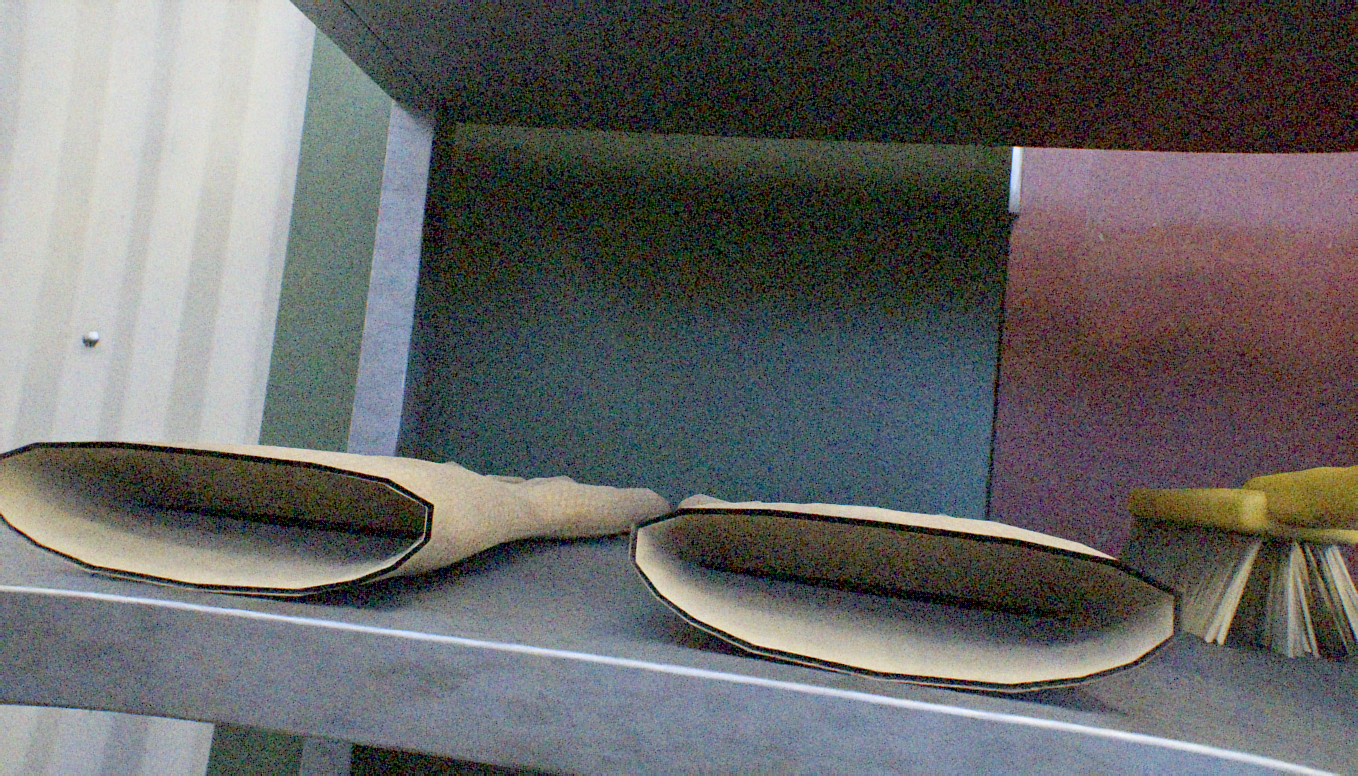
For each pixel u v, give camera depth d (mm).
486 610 244
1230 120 510
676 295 611
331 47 668
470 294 632
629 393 608
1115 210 678
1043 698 209
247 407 663
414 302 587
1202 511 356
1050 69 466
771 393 594
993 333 578
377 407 582
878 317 590
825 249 600
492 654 208
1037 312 656
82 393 683
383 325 588
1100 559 224
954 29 435
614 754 201
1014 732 190
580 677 204
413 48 518
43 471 259
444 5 462
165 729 645
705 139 620
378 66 549
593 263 622
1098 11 408
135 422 666
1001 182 588
